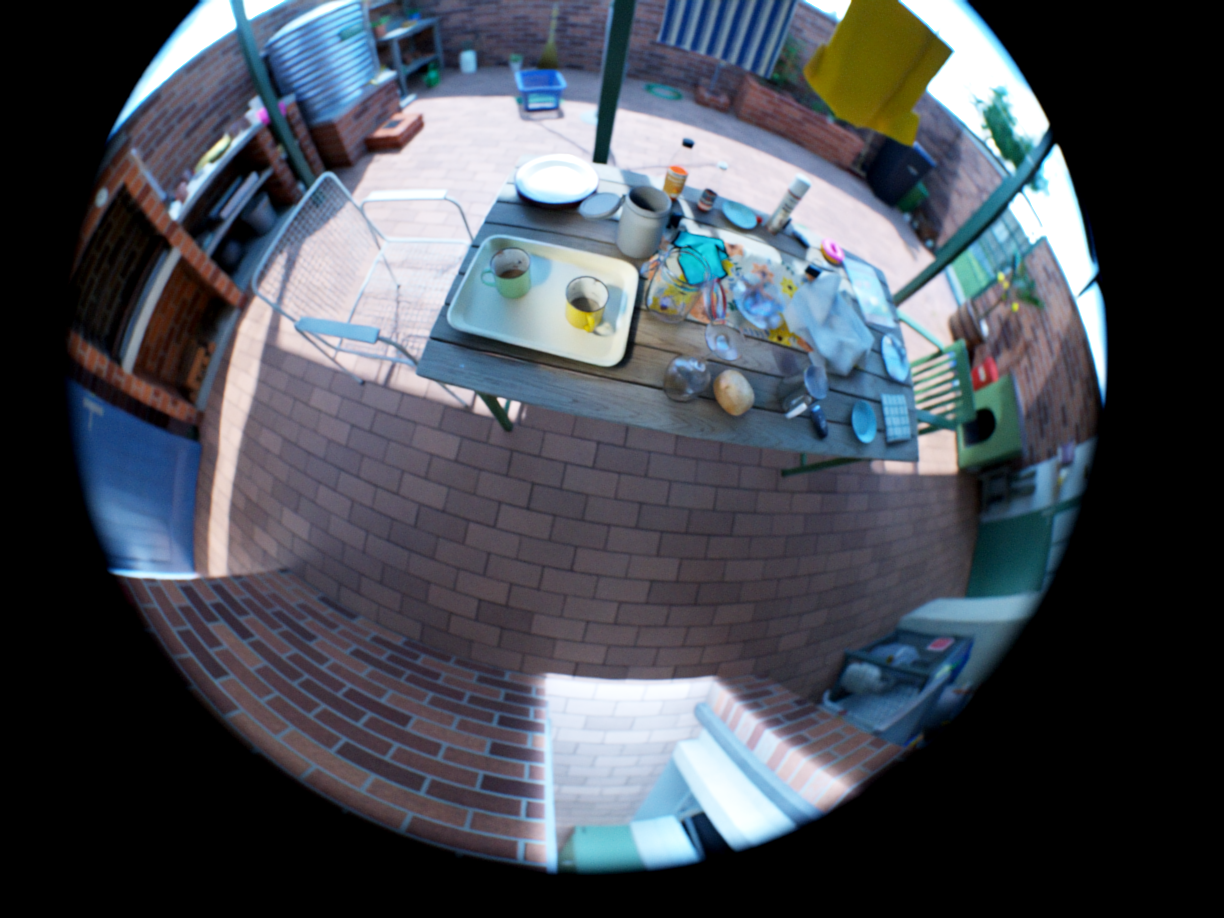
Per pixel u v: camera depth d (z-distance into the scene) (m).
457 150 2.075
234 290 1.289
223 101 0.737
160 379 0.843
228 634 0.251
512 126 2.248
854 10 0.343
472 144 2.114
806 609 1.044
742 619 1.044
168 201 0.667
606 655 0.970
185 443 0.852
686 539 1.204
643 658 0.967
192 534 0.729
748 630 1.017
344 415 1.271
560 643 0.985
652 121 2.462
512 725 0.534
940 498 1.269
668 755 0.672
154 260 0.560
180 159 0.617
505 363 0.667
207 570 0.682
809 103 2.495
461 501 1.198
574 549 1.164
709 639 1.006
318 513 1.067
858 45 0.473
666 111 2.604
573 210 0.854
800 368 0.724
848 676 0.751
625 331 0.684
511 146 2.114
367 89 1.662
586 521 1.215
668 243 0.834
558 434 1.347
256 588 0.590
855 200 2.504
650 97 2.731
